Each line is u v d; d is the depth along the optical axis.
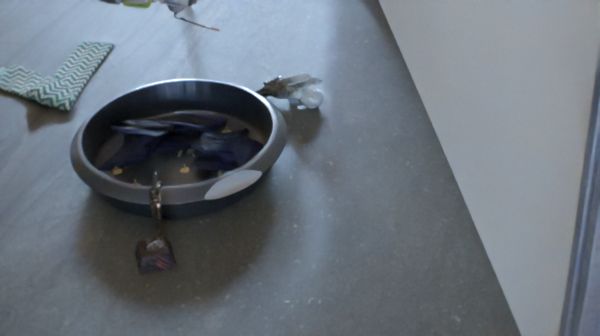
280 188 1.383
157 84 1.510
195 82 1.515
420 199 1.350
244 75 1.627
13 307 1.211
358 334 1.155
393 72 1.616
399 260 1.254
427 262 1.249
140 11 1.825
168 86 1.516
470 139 1.278
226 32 1.746
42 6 1.861
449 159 1.406
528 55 1.007
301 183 1.390
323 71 1.627
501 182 1.158
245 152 1.415
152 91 1.512
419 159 1.424
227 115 1.524
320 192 1.372
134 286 1.235
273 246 1.285
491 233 1.226
